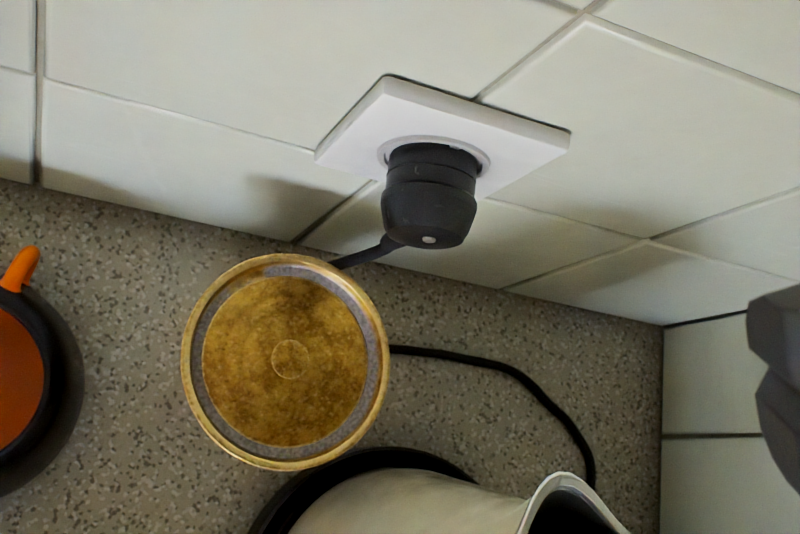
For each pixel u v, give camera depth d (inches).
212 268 19.28
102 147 15.24
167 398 18.27
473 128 11.83
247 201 17.34
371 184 15.66
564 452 22.17
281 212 17.81
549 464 21.91
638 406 23.49
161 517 17.72
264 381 14.59
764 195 13.97
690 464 22.16
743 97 10.88
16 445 14.65
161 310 18.60
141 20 10.68
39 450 15.15
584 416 22.67
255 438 14.42
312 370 14.98
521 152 12.45
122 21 10.76
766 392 2.68
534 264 19.48
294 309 15.11
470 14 9.73
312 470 18.49
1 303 15.01
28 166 16.71
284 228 18.92
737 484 20.56
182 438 18.23
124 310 18.28
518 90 11.37
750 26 9.33
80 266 18.09
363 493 16.77
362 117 11.94
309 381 14.92
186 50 11.32
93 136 14.76
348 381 15.29
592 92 11.19
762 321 2.51
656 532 22.86
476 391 21.46
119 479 17.53
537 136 12.07
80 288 17.99
